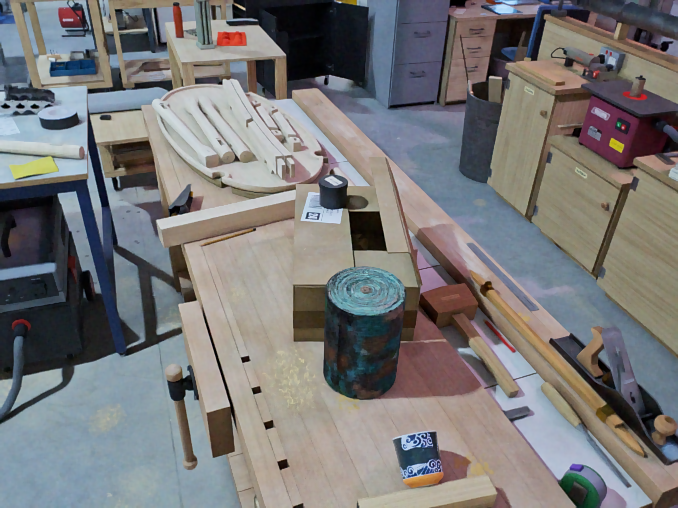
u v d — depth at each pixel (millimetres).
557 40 3643
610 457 1164
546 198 3237
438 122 4790
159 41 6453
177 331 2647
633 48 3098
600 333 1242
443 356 1329
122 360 2489
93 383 2379
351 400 1214
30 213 2490
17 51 5986
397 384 1255
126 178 3824
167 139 2145
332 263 1325
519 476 1079
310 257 1341
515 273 3099
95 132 3319
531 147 3287
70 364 2460
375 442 1131
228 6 6277
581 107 3134
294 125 2291
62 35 6459
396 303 1122
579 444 1187
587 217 2957
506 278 1580
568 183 3048
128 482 2018
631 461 1121
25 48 4504
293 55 5435
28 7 5095
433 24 4690
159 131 2304
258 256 1628
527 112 3269
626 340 2696
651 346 2669
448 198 3746
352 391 1206
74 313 2357
